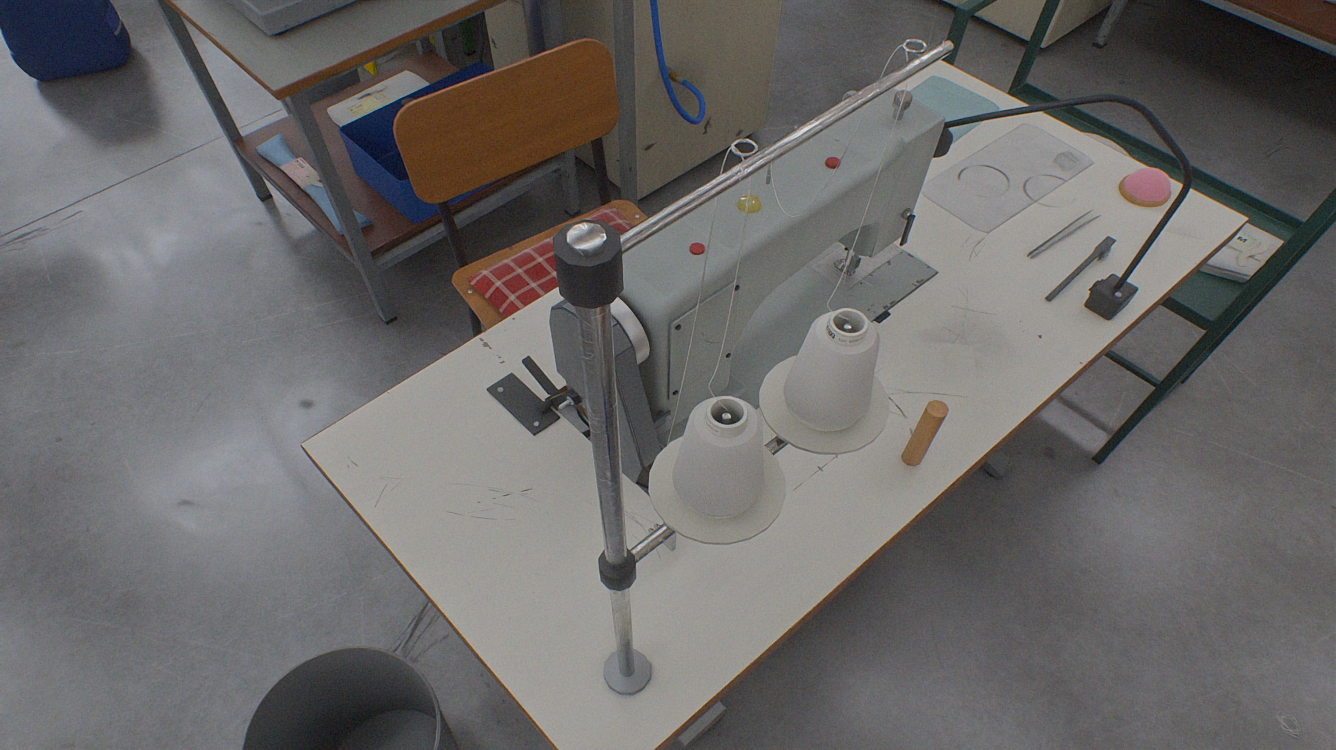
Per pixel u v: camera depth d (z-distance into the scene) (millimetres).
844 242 1129
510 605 947
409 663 1346
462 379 1122
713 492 625
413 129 1402
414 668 1341
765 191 935
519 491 1027
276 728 1370
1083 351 1133
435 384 1118
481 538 993
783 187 938
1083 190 1307
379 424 1084
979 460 1042
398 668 1408
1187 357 1563
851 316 642
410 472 1044
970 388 1102
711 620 934
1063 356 1129
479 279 1608
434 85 2130
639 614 939
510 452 1058
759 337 1151
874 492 1019
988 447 1052
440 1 1660
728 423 595
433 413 1093
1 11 2517
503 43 2371
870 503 1011
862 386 660
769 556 975
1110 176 1324
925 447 1000
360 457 1057
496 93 1441
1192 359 1558
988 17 2783
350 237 1881
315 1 1589
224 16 1642
